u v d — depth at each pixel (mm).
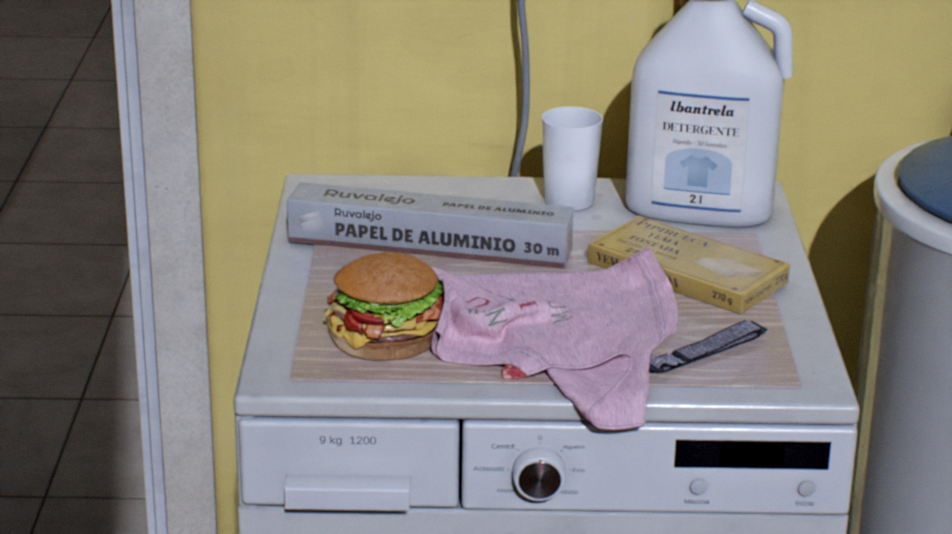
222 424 2626
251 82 2417
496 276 2124
